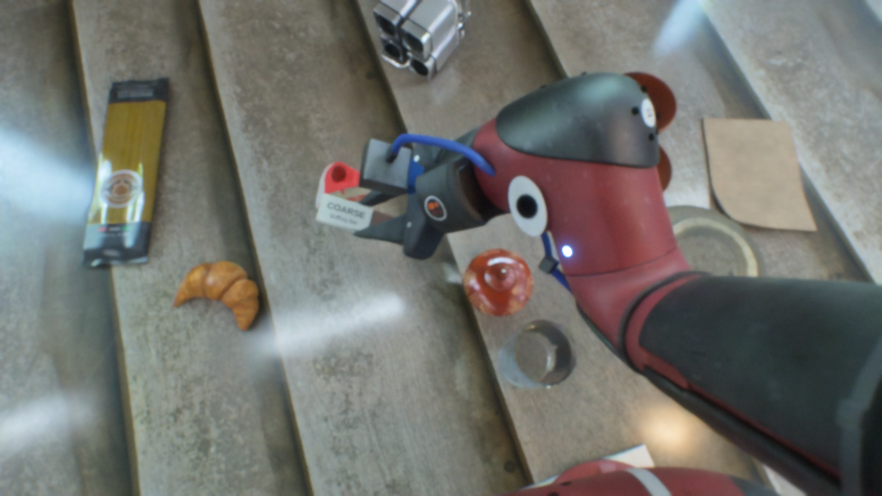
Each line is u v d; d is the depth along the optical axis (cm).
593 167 30.6
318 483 65.0
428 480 65.0
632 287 31.2
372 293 72.9
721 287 23.2
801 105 82.0
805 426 15.4
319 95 83.7
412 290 73.0
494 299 66.1
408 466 65.5
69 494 65.0
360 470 65.5
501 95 83.3
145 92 81.9
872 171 78.1
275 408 68.0
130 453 66.5
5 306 72.9
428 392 68.4
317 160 79.8
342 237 75.7
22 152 80.8
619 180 30.7
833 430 14.5
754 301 20.1
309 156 80.1
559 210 33.1
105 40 87.6
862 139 79.9
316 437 66.8
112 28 88.4
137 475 65.6
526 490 35.1
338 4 89.6
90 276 74.2
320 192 73.7
